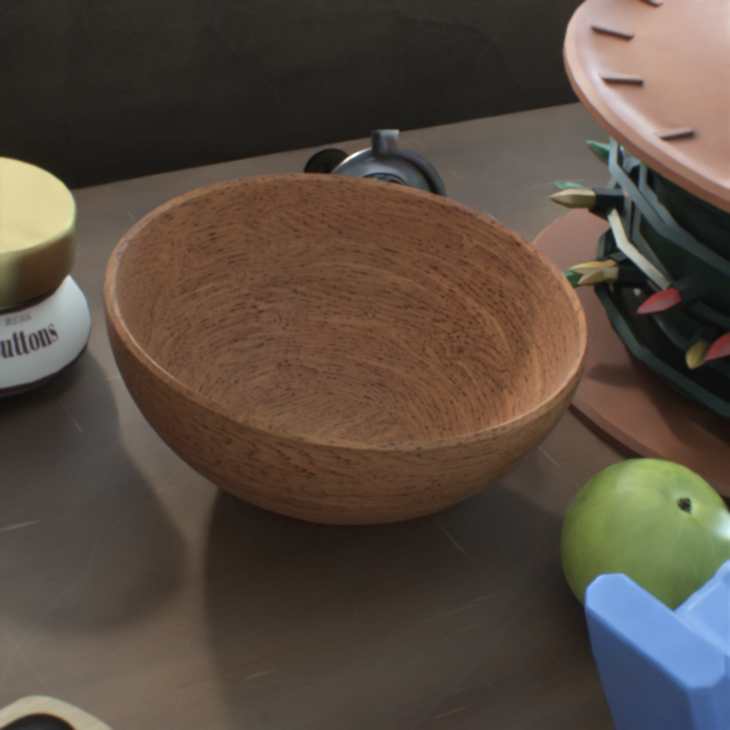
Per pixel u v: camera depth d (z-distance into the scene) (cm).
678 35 53.8
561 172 64.5
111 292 45.0
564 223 60.6
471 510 48.7
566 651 44.8
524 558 47.4
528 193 63.0
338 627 44.4
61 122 65.1
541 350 48.6
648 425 52.0
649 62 51.9
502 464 43.7
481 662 44.1
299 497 43.0
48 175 50.4
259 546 46.4
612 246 58.0
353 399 50.7
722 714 35.1
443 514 48.4
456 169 63.7
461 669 43.8
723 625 39.3
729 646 38.9
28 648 42.4
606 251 56.5
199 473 45.0
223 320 50.4
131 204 59.0
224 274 50.6
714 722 35.1
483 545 47.6
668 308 50.6
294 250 51.5
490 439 42.6
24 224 48.2
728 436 52.0
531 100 77.9
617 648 35.8
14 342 48.6
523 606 45.9
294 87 69.5
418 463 42.0
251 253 51.0
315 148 63.6
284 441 41.6
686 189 47.1
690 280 50.8
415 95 73.5
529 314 49.4
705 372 52.9
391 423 50.0
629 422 52.0
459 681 43.4
